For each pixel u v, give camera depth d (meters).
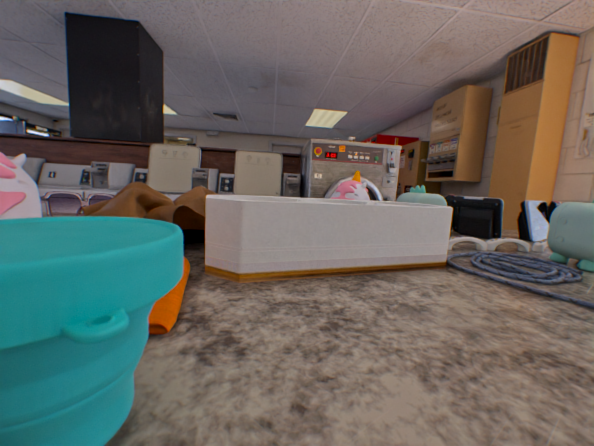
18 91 3.960
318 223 0.292
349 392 0.133
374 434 0.111
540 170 1.949
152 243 0.085
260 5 1.772
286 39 2.168
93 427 0.091
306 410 0.121
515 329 0.206
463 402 0.130
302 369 0.148
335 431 0.111
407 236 0.337
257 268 0.276
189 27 2.068
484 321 0.217
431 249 0.353
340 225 0.302
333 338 0.180
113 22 1.994
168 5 1.817
